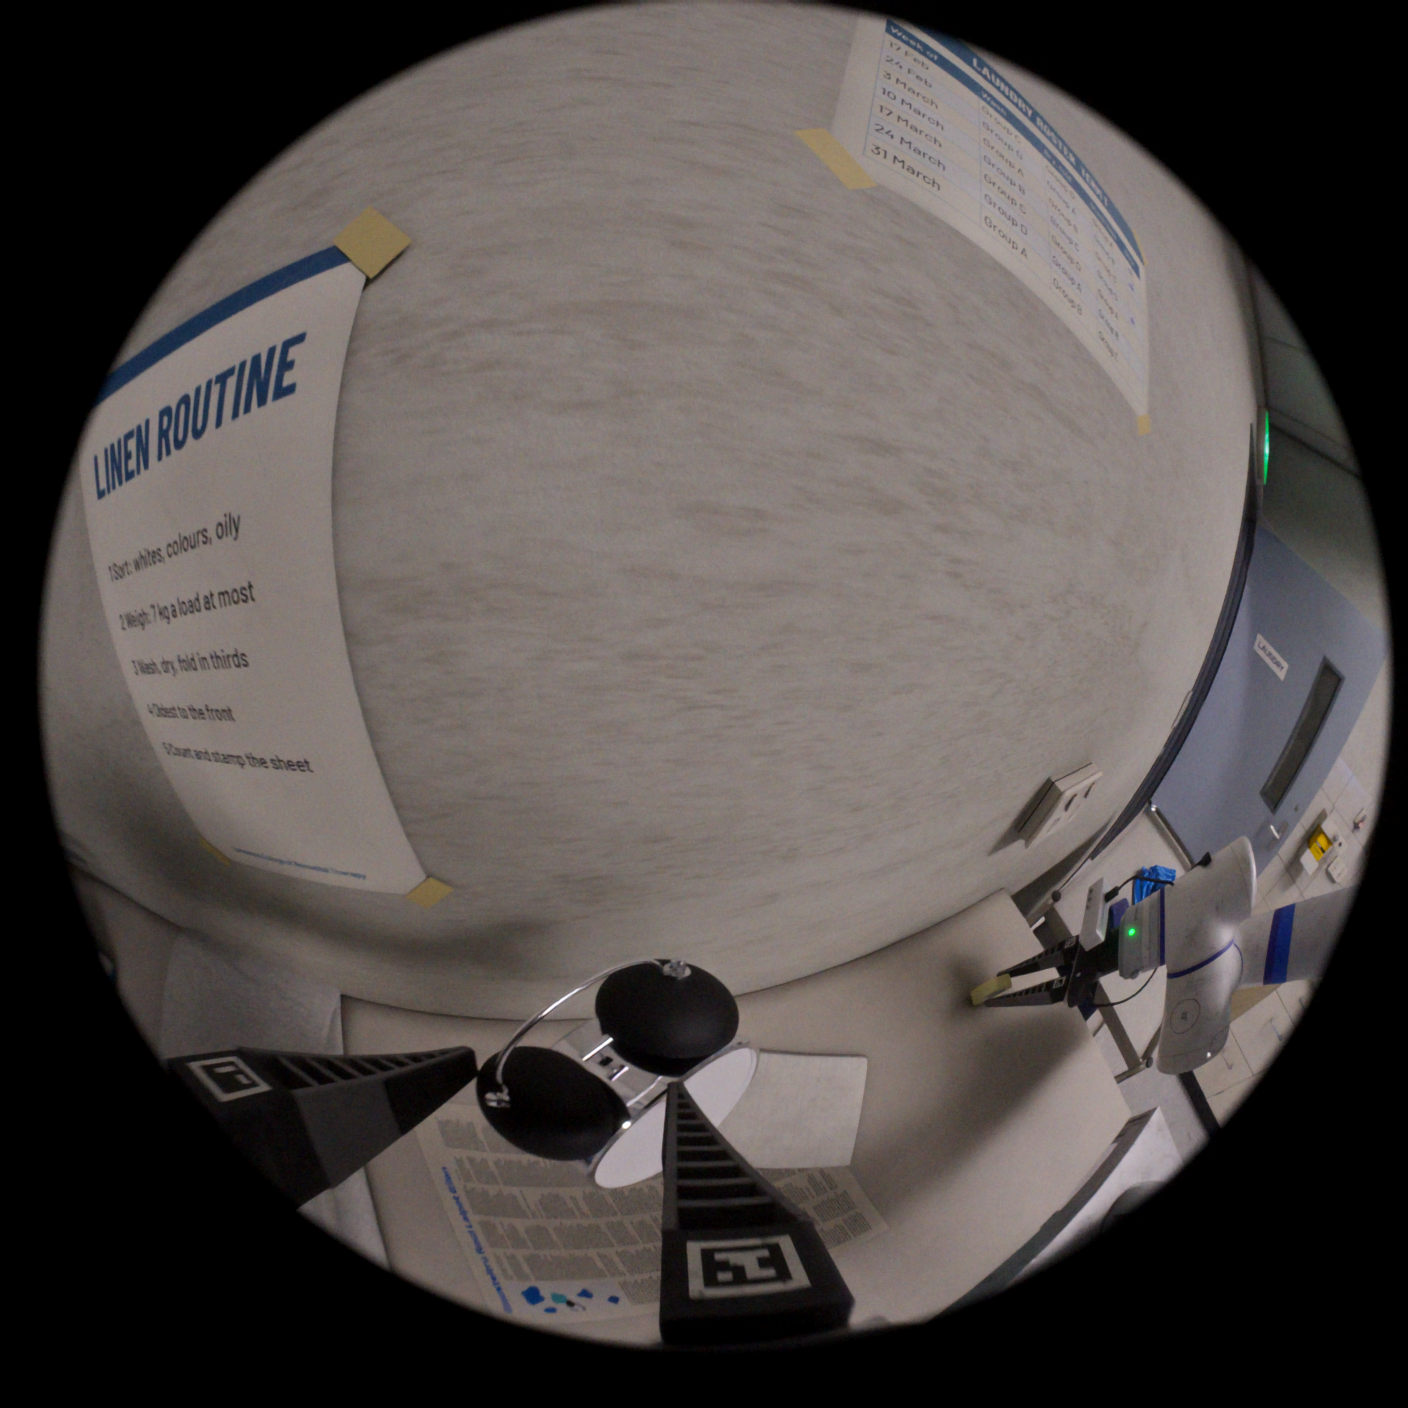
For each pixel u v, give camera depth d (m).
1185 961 0.155
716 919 0.291
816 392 0.128
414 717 0.147
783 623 0.174
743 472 0.138
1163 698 0.513
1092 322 0.119
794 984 0.444
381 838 0.168
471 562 0.127
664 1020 0.121
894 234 0.093
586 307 0.095
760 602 0.167
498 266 0.076
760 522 0.150
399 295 0.068
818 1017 0.406
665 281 0.096
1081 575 0.223
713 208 0.081
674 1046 0.116
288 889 0.169
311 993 0.225
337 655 0.121
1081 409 0.154
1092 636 0.266
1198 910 0.171
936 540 0.174
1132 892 0.547
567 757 0.178
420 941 0.227
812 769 0.227
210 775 0.109
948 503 0.166
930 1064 0.336
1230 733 0.910
